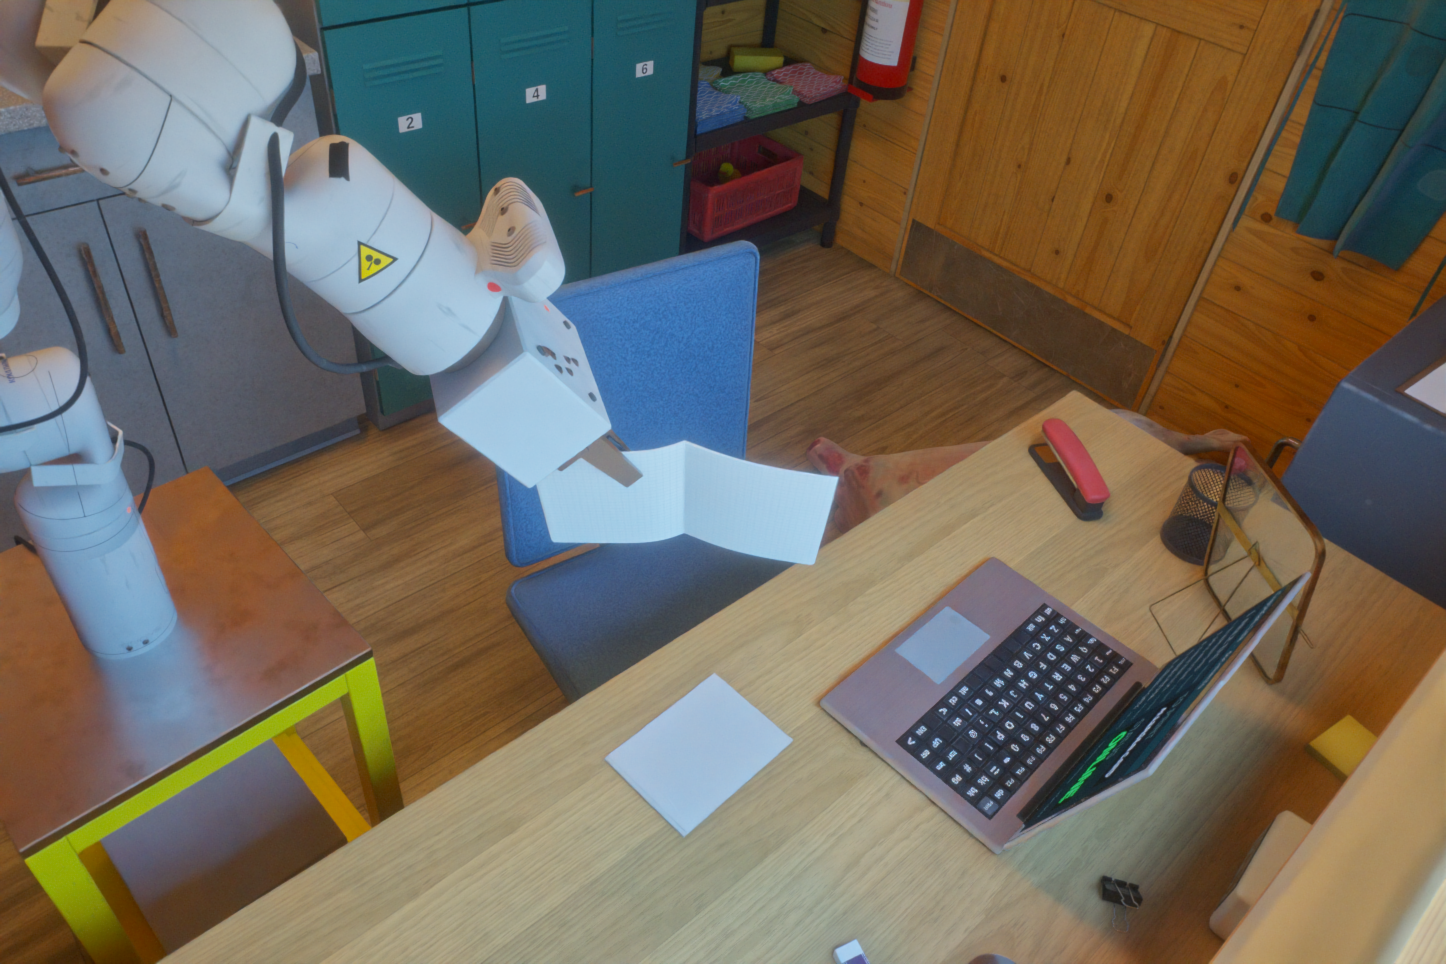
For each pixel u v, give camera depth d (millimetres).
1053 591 1226
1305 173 2223
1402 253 2136
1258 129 2256
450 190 2202
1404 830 106
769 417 2646
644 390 1487
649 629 1493
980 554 1262
